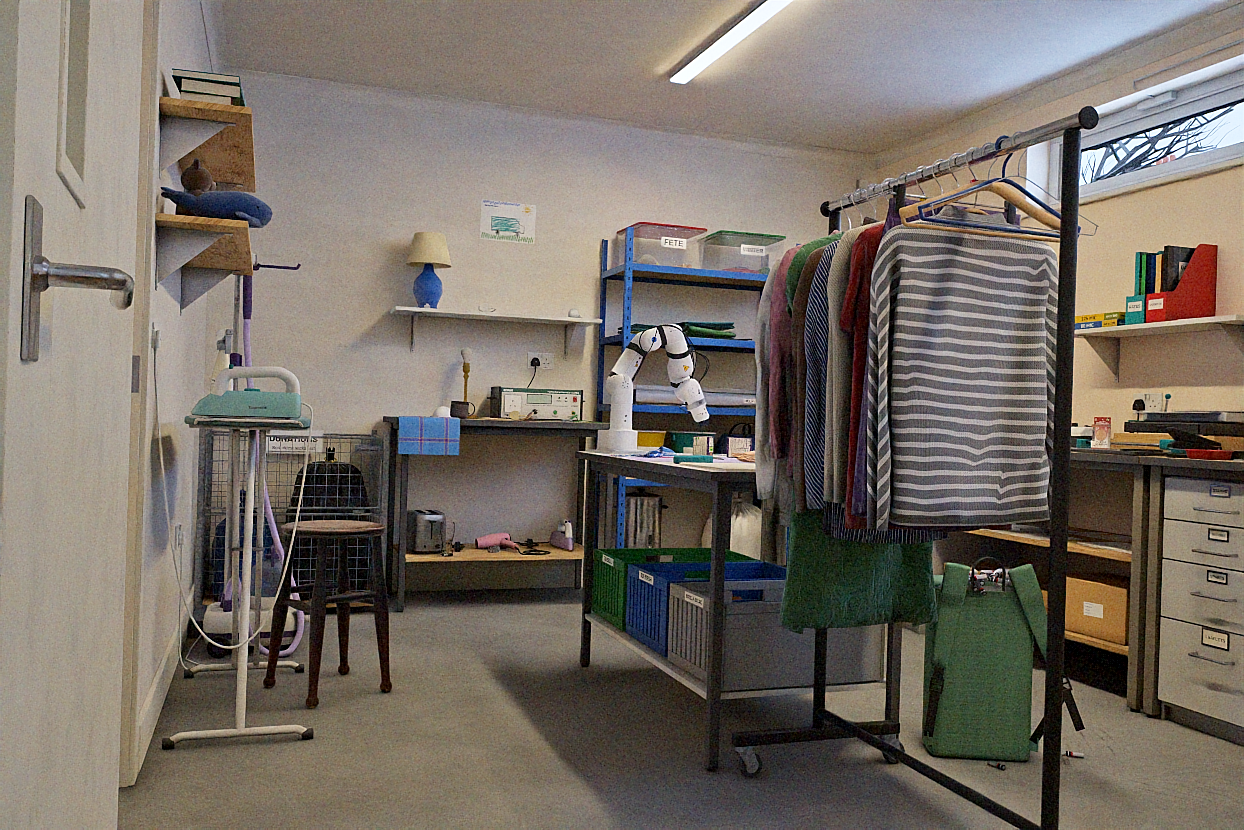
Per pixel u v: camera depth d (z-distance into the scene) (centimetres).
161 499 308.2
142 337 247.9
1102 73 449.6
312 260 510.4
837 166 608.6
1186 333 406.1
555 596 525.5
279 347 505.7
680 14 408.4
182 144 275.3
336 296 514.4
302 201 508.5
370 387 520.5
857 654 288.8
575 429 498.7
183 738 276.3
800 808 247.6
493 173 540.1
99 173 107.7
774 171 594.8
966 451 218.3
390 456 515.9
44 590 80.8
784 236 551.0
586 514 380.1
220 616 378.6
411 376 527.2
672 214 574.0
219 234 278.6
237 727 281.7
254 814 233.3
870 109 523.4
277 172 504.5
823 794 257.5
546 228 550.0
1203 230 400.1
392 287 523.5
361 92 515.0
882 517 210.8
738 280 566.1
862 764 281.2
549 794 251.5
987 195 521.9
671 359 381.3
